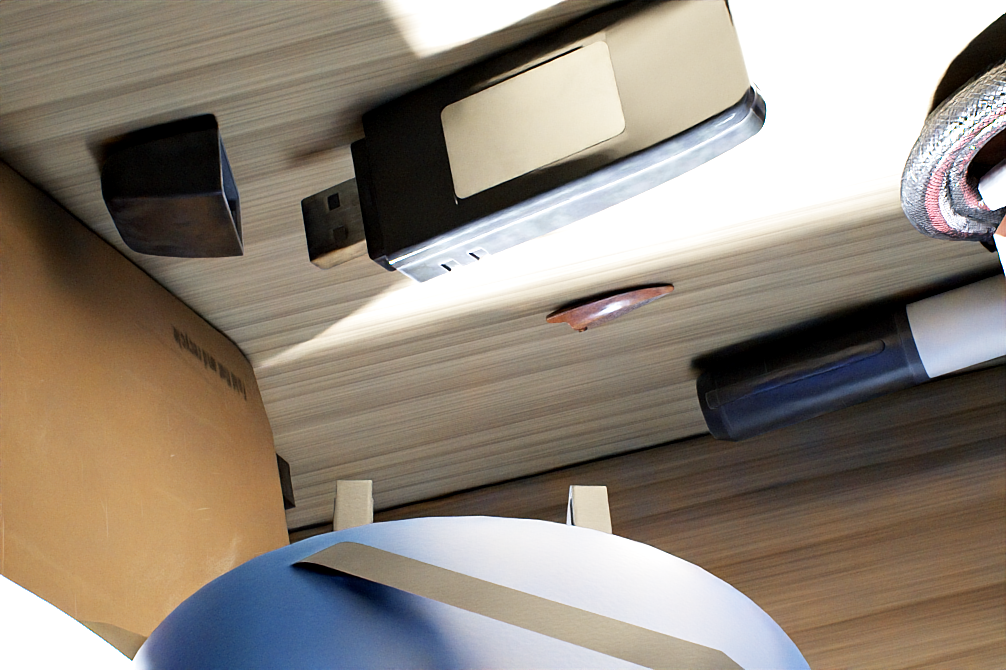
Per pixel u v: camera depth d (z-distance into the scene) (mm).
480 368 455
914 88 376
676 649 172
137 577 340
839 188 407
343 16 321
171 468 366
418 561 198
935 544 498
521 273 416
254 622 199
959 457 504
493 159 333
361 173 346
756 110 319
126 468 347
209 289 397
